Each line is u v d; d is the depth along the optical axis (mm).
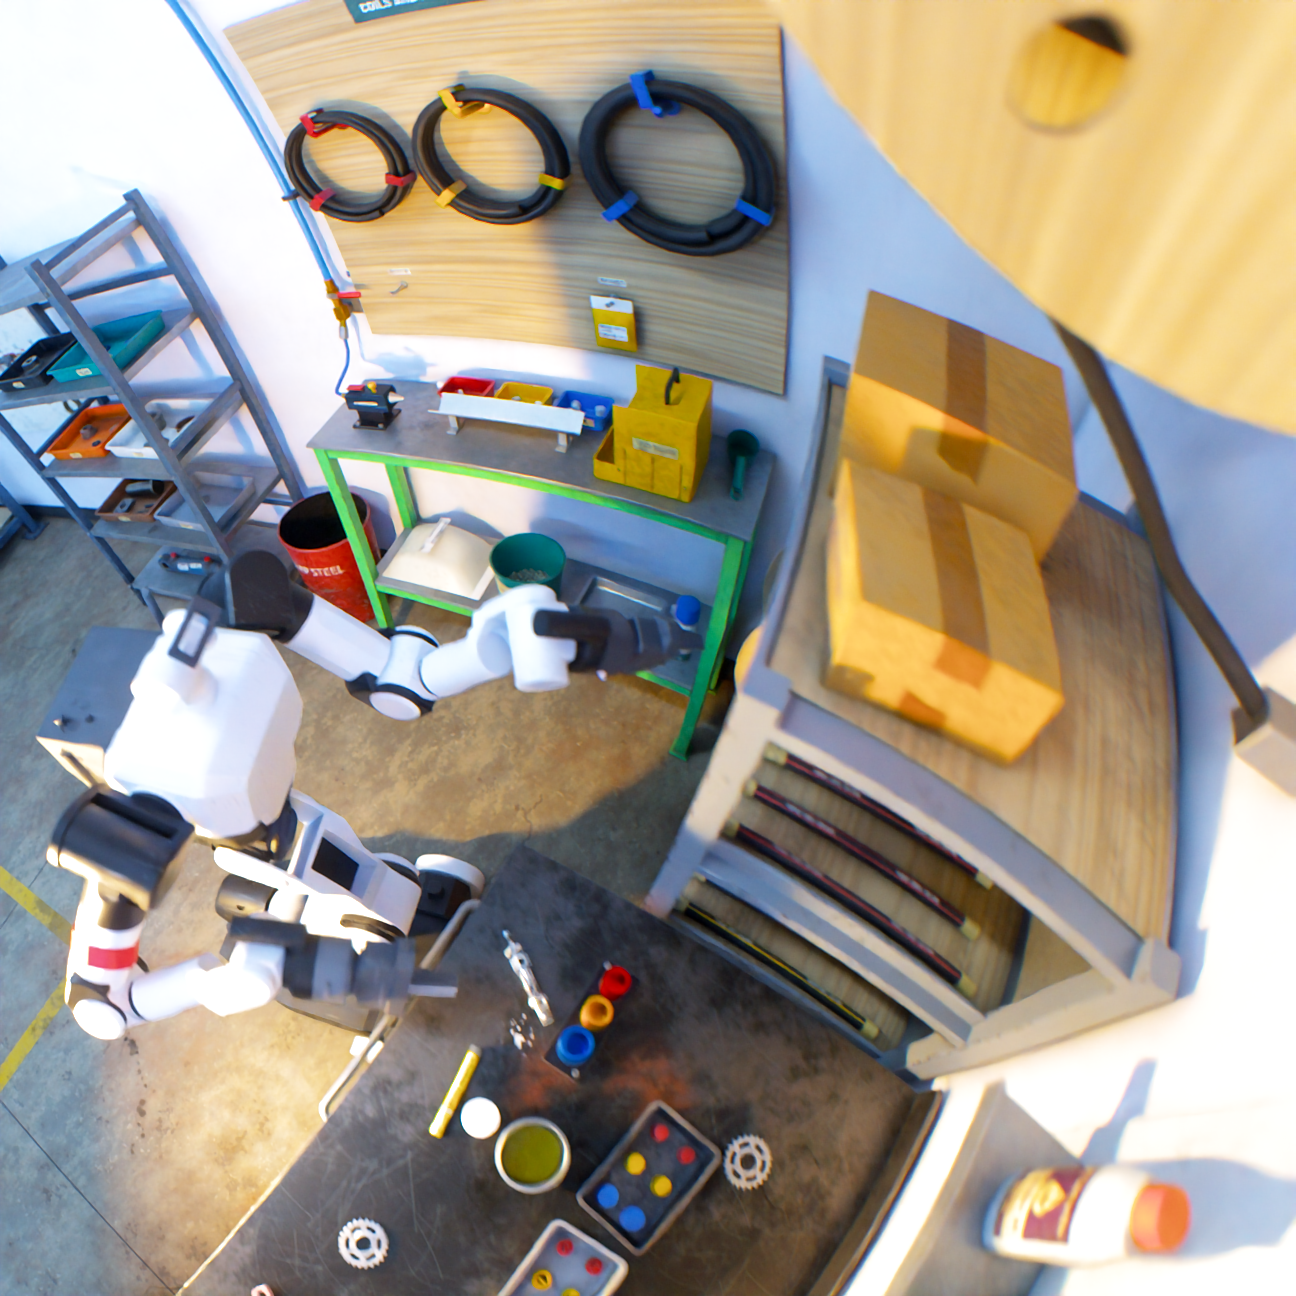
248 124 752
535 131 461
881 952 460
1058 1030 228
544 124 441
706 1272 589
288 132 754
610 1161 675
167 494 2185
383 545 2119
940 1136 407
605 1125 721
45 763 2819
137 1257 1921
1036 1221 148
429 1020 890
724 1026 669
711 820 536
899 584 243
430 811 1883
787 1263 530
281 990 1788
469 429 1199
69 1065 2272
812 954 695
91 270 1506
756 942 741
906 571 239
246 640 791
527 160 559
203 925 2173
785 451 757
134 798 827
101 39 618
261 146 804
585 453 1026
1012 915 354
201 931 2170
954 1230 224
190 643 701
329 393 1570
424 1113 854
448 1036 869
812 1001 680
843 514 291
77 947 911
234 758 778
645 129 349
